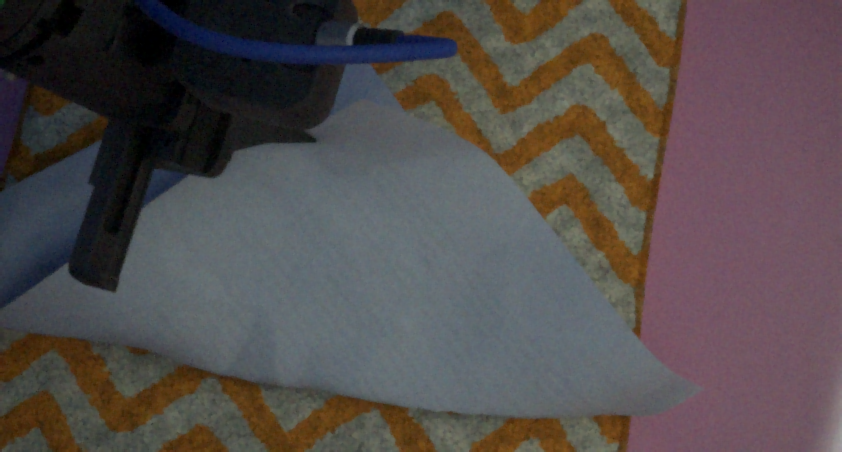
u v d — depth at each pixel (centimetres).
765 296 58.5
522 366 54.7
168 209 55.1
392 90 59.1
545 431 56.6
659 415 57.2
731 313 58.3
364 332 55.8
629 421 56.7
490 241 55.6
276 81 38.7
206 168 46.3
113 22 41.8
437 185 55.6
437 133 53.3
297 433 56.6
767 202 59.6
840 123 60.5
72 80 42.6
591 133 59.9
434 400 55.5
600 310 53.7
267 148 55.8
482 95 60.0
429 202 55.9
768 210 59.5
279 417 56.7
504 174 55.0
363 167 55.7
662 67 60.7
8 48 40.4
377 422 56.7
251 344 55.5
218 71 39.1
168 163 46.0
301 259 56.2
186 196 55.5
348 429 56.6
